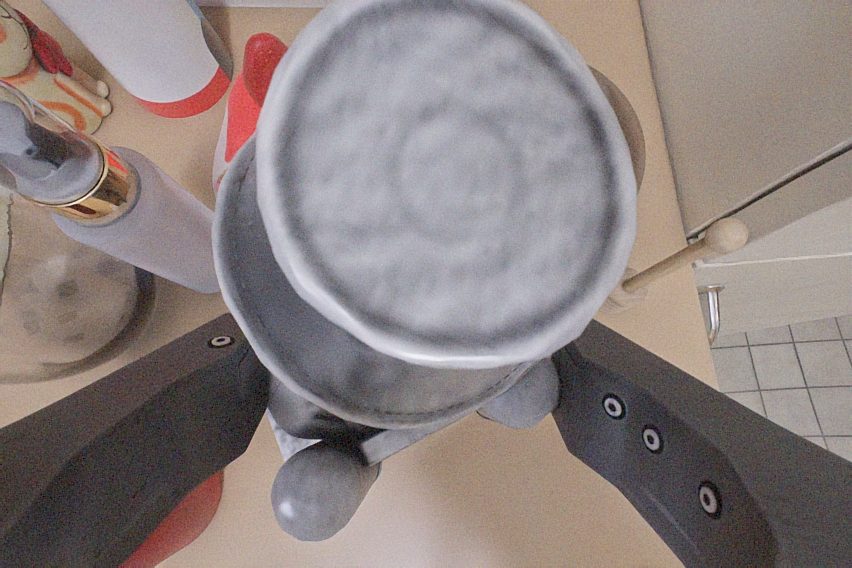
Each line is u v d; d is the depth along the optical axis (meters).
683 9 0.270
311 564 0.239
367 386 0.092
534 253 0.057
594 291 0.057
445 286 0.055
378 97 0.056
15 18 0.241
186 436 0.095
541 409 0.113
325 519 0.107
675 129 0.284
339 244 0.055
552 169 0.061
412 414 0.099
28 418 0.080
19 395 0.256
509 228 0.058
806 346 1.125
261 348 0.083
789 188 0.207
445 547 0.241
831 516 0.066
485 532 0.242
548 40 0.061
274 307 0.086
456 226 0.057
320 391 0.089
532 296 0.056
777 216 0.214
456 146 0.058
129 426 0.081
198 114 0.291
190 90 0.274
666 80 0.290
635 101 0.296
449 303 0.055
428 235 0.056
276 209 0.053
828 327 1.135
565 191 0.060
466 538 0.242
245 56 0.194
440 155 0.057
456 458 0.250
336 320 0.053
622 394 0.097
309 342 0.088
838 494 0.070
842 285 0.390
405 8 0.056
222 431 0.102
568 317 0.055
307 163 0.055
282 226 0.053
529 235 0.058
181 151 0.287
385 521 0.243
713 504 0.077
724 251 0.166
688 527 0.084
